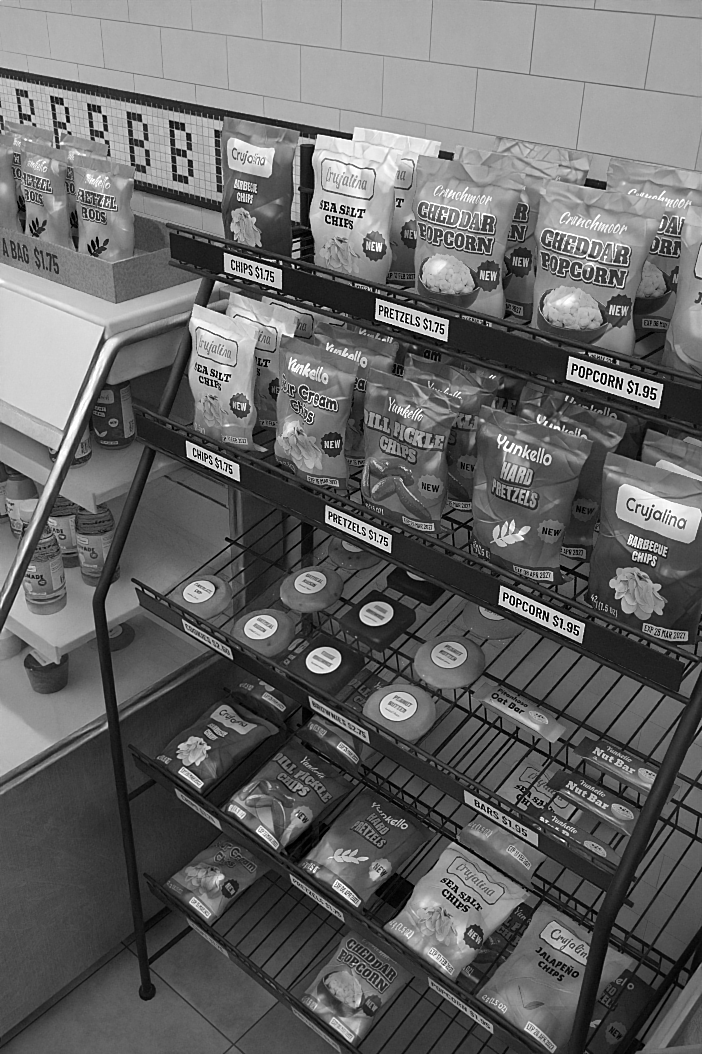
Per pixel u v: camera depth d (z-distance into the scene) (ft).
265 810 5.074
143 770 5.483
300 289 4.038
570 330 3.519
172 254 4.469
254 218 4.305
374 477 4.078
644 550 3.398
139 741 5.868
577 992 4.251
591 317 3.467
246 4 4.950
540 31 4.035
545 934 4.469
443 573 3.730
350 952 5.504
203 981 6.534
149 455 4.819
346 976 5.392
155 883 5.922
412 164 4.036
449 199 3.695
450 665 4.516
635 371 3.212
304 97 4.930
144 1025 6.272
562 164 3.904
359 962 5.441
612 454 3.432
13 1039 6.179
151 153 5.782
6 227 5.686
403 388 3.928
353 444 4.457
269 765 5.310
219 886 5.883
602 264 3.360
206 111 5.373
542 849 3.819
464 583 3.679
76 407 4.877
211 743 5.416
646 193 3.701
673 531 3.309
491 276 3.710
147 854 6.304
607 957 4.419
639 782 3.957
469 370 4.224
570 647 3.480
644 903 5.462
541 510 3.634
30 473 5.456
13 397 5.083
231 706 5.694
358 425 4.391
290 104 5.003
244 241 4.394
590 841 3.785
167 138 5.650
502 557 3.794
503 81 4.219
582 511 3.806
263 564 6.154
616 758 4.046
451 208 3.691
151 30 5.436
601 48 3.902
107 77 5.803
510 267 3.887
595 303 3.441
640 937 5.579
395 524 3.819
